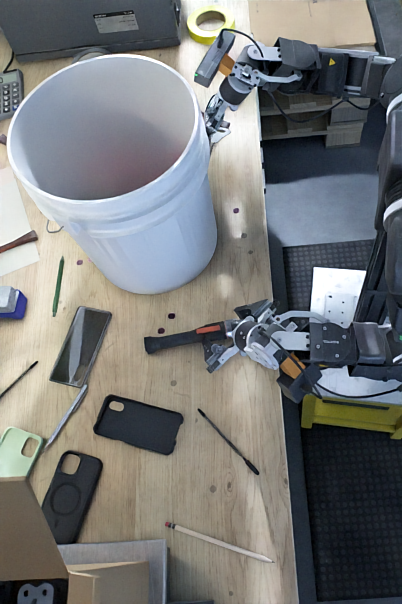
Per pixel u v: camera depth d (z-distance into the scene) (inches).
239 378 39.17
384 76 34.60
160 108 38.44
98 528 35.46
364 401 52.53
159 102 37.91
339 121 83.57
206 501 35.66
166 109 38.20
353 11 77.34
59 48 54.27
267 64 38.64
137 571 29.08
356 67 39.54
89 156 41.27
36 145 35.91
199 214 37.30
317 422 65.04
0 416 39.39
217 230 45.03
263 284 42.42
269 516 34.95
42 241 45.95
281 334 32.20
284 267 80.17
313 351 31.79
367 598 60.58
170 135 40.68
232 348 36.14
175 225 35.26
